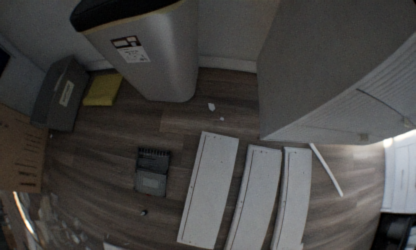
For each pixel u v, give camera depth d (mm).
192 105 743
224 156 634
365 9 55
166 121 721
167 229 570
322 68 189
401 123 145
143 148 670
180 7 253
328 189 593
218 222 551
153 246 538
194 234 534
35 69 619
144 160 663
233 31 544
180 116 727
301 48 251
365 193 544
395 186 360
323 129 326
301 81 265
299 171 603
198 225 548
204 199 582
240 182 634
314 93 220
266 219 545
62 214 542
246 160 642
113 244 523
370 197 524
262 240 513
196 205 575
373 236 376
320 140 465
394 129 199
